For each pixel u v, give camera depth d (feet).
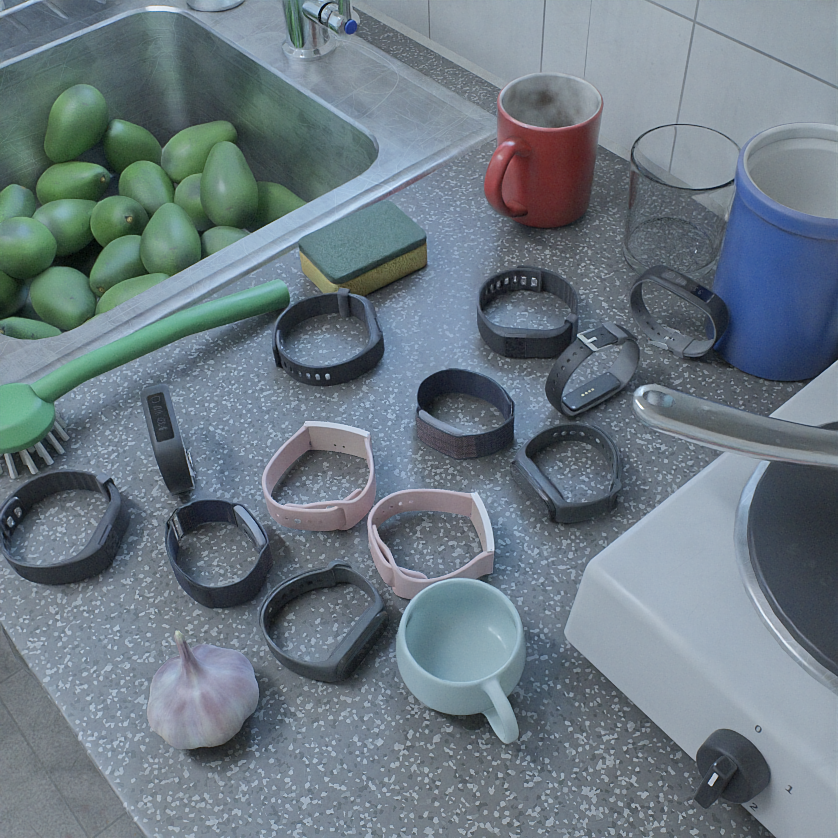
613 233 2.635
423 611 1.853
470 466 2.154
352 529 2.059
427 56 3.234
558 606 1.929
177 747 1.706
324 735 1.777
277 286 2.442
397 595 1.956
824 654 1.543
